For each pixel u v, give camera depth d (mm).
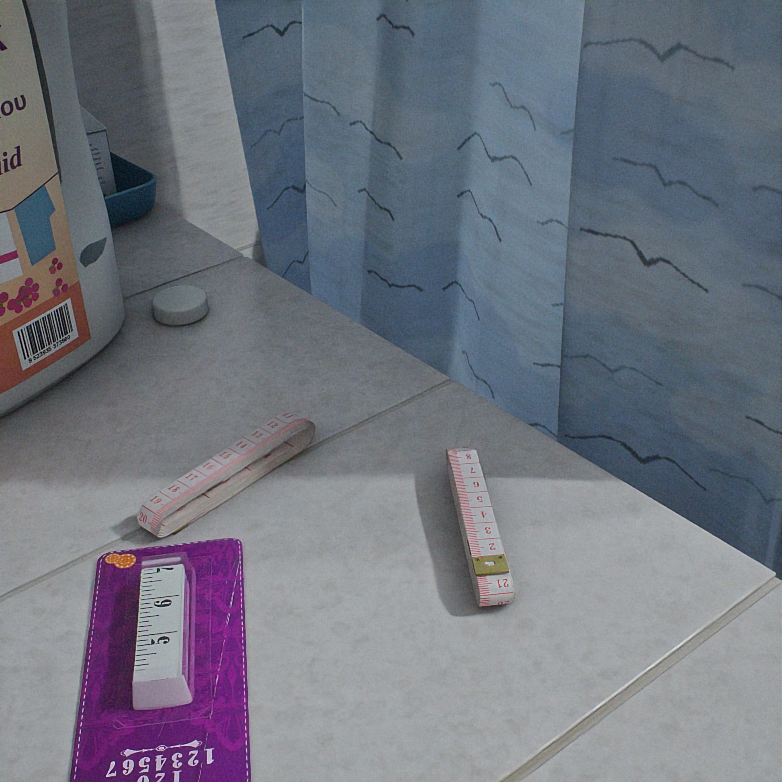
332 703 404
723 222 473
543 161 603
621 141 499
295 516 494
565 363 582
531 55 596
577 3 542
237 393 580
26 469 531
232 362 606
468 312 722
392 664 419
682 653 419
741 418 516
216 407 570
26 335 557
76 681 417
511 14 607
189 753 386
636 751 381
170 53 911
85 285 585
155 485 517
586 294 551
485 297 689
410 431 545
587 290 550
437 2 633
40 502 510
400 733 391
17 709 407
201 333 634
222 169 989
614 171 508
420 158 681
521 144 622
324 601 448
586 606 440
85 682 415
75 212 589
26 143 525
